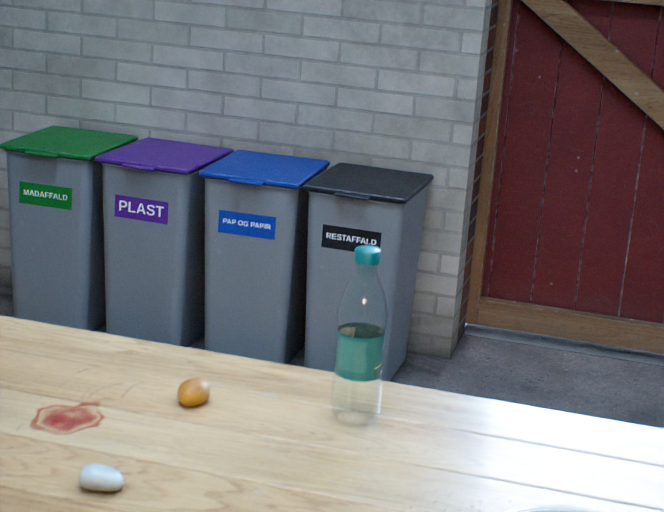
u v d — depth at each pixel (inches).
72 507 53.83
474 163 156.60
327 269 145.57
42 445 59.24
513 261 168.10
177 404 64.78
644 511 57.14
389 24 151.02
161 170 147.30
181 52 158.92
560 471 60.46
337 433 62.79
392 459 60.49
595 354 164.70
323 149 157.03
